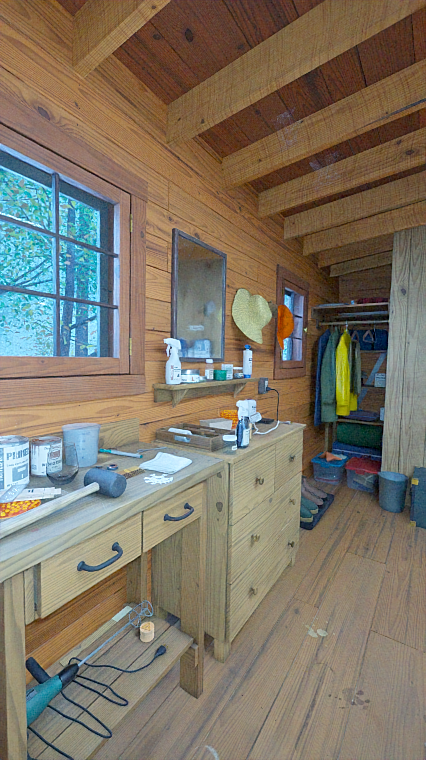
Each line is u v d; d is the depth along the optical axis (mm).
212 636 1390
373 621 1608
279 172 2063
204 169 1760
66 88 1108
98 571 792
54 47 1067
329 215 2480
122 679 1054
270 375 2601
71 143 1113
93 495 871
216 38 1219
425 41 1285
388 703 1222
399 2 1001
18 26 976
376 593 1804
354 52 1310
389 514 2741
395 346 2926
